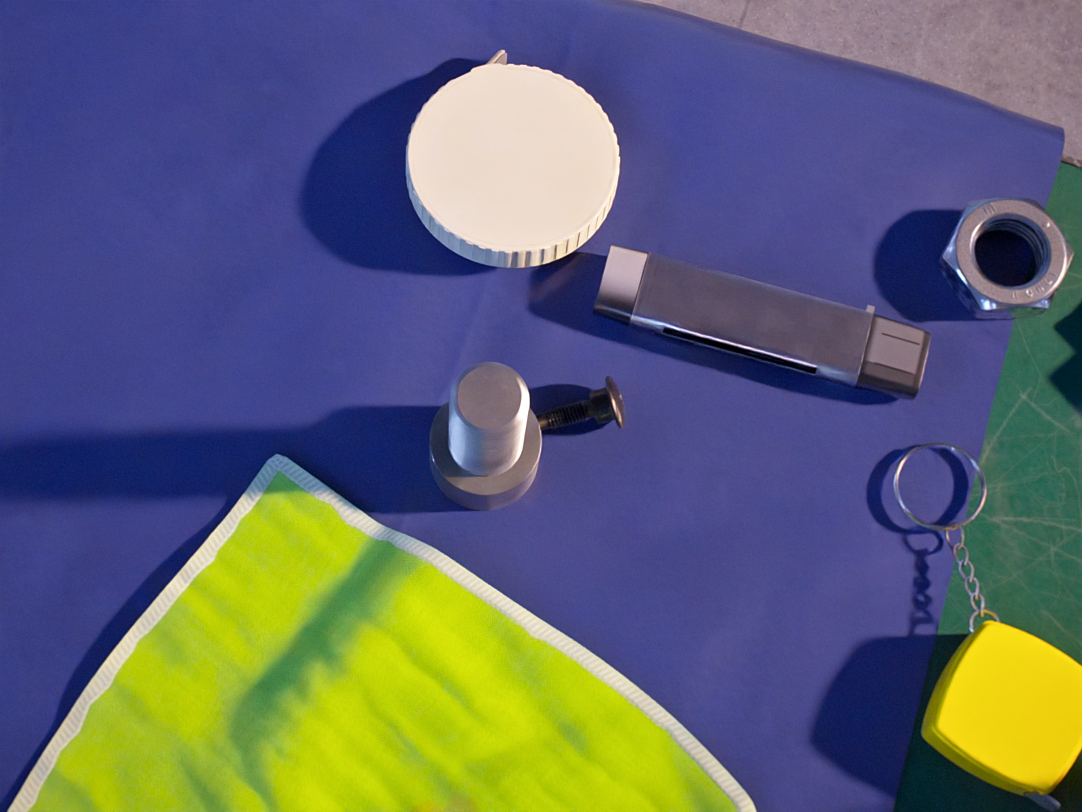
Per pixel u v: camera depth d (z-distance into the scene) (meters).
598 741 0.617
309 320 0.655
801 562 0.635
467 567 0.633
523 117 0.662
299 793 0.605
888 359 0.643
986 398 0.651
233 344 0.654
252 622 0.625
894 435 0.648
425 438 0.645
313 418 0.645
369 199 0.667
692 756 0.615
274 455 0.639
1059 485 0.644
